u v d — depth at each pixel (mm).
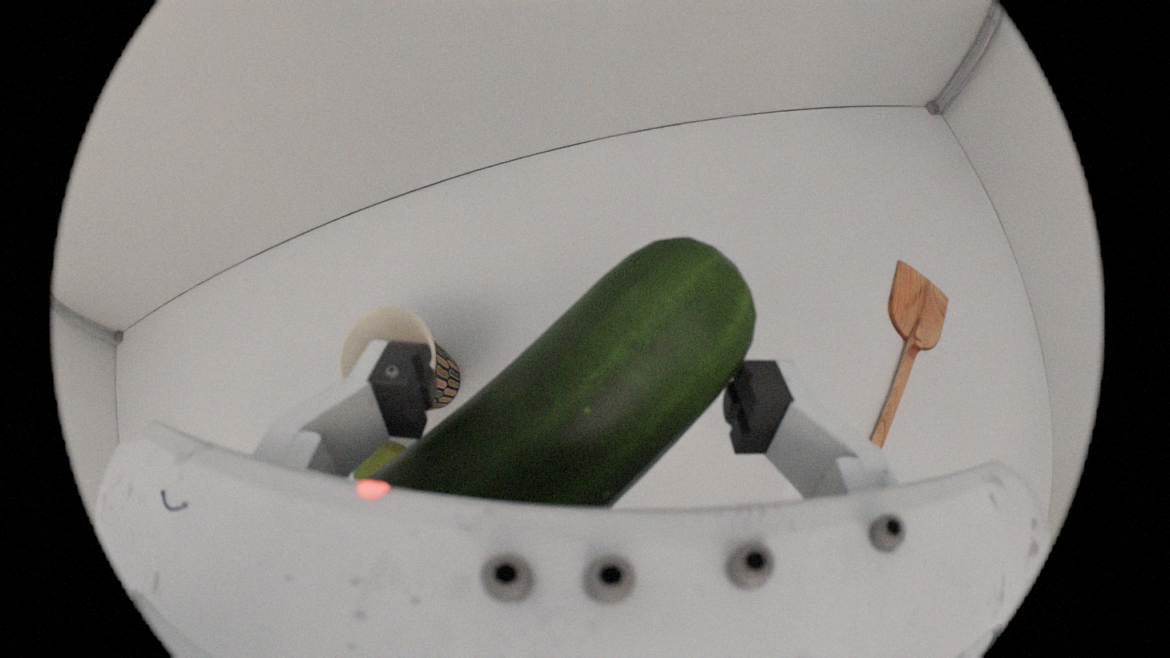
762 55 387
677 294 86
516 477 84
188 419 426
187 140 264
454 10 274
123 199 262
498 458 85
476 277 450
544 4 291
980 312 400
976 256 421
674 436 91
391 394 88
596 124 462
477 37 308
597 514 55
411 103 357
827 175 462
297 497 51
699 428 396
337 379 429
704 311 85
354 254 469
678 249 91
